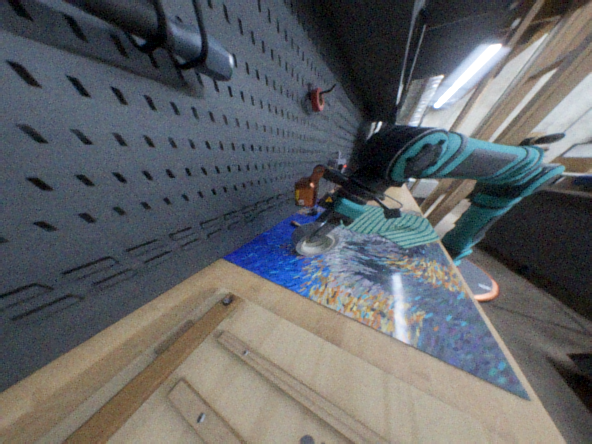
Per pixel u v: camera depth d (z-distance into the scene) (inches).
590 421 22.80
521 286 46.60
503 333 34.07
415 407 5.36
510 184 13.92
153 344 7.02
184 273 10.97
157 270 9.23
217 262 13.18
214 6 6.93
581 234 38.95
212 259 12.83
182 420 5.04
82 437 4.28
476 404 5.79
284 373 5.93
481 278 31.94
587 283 36.79
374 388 5.79
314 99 15.14
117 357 6.98
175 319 8.61
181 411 5.03
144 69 5.89
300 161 19.65
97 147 5.64
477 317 8.85
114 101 5.57
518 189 14.70
